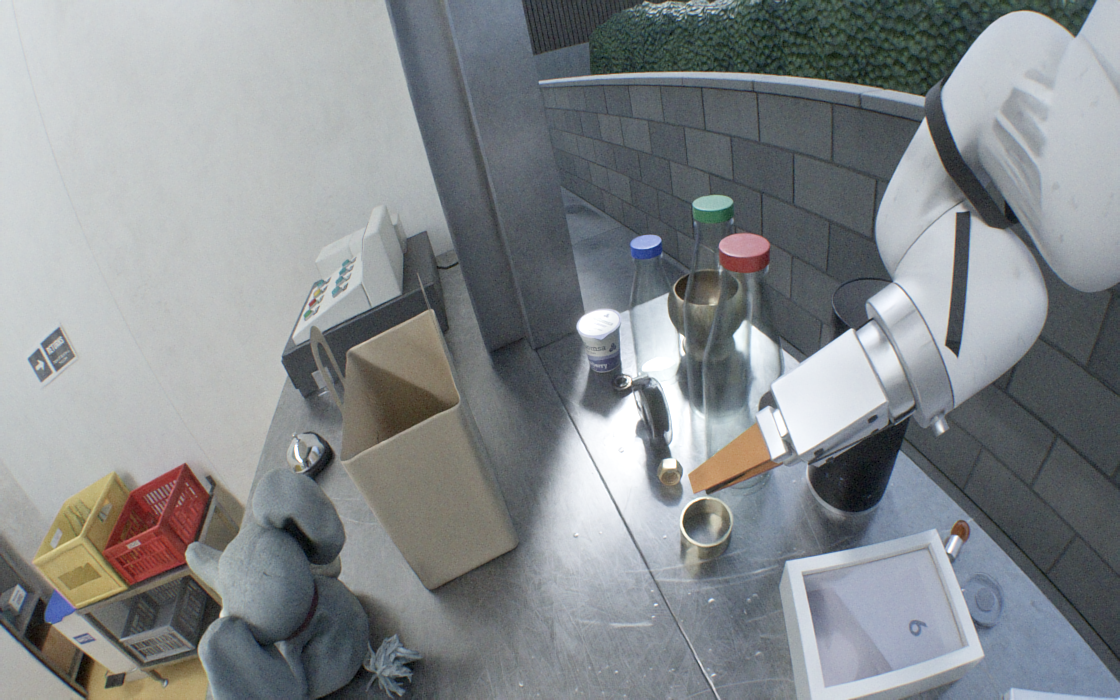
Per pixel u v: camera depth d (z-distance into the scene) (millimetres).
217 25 823
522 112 602
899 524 369
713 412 568
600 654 370
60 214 789
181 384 1194
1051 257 119
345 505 591
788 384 231
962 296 167
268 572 296
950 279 174
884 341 204
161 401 1182
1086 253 97
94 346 997
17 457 942
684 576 409
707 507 453
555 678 361
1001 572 281
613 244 3532
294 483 351
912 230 194
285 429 786
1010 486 986
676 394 612
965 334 166
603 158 3716
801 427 220
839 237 1562
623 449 560
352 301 829
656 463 529
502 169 630
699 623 369
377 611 448
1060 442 776
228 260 1114
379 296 845
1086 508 686
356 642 390
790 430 224
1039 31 93
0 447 885
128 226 926
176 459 1285
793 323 2040
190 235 1032
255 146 1016
